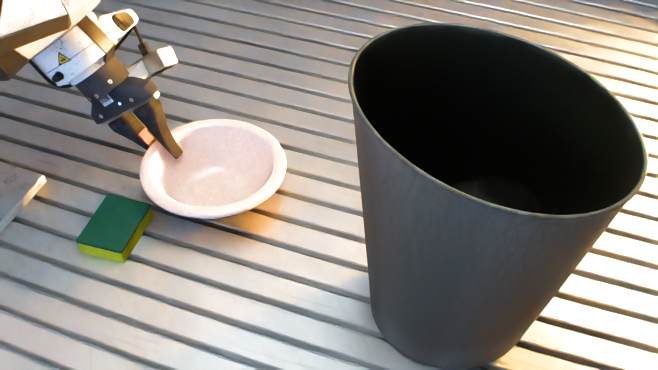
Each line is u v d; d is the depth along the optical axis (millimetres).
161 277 860
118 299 838
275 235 907
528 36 1207
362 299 852
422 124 777
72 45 836
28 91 1098
